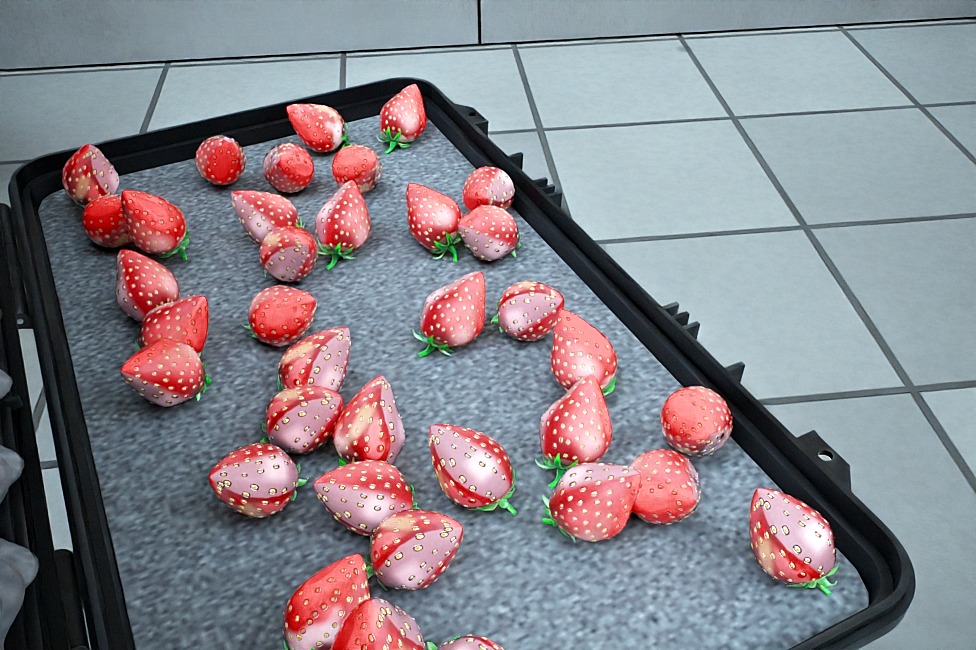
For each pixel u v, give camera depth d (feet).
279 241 1.624
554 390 1.484
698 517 1.287
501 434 1.411
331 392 1.317
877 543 1.196
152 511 1.303
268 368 1.529
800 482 1.287
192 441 1.406
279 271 1.640
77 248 1.799
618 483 1.176
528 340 1.537
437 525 1.136
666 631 1.153
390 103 2.041
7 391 1.301
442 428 1.247
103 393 1.487
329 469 1.361
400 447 1.320
